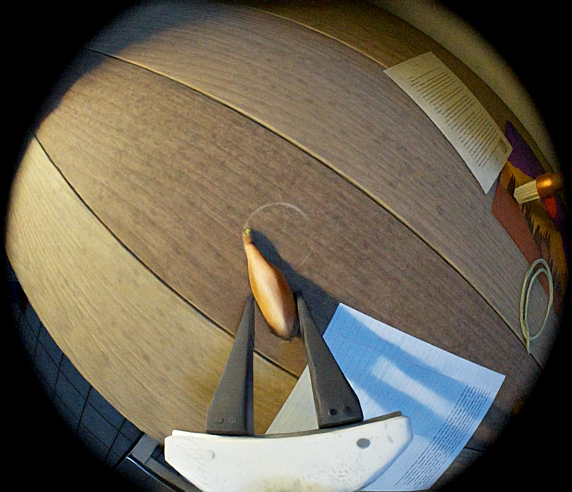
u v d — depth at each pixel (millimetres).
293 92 240
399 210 233
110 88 233
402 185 236
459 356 222
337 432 95
